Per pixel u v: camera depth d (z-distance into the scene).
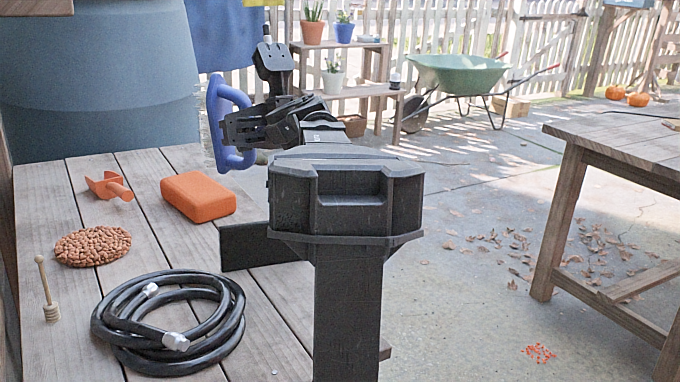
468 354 1.974
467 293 2.334
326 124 0.521
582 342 2.070
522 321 2.172
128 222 1.050
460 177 3.568
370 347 0.322
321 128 0.518
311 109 0.607
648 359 1.999
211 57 3.521
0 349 1.163
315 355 0.319
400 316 2.161
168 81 1.490
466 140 4.302
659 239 2.893
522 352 1.999
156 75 1.454
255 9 3.562
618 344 2.070
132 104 1.422
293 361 0.719
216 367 0.702
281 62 0.705
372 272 0.312
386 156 0.398
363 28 4.286
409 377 1.851
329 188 0.322
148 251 0.956
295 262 0.947
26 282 0.852
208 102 0.774
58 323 0.766
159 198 1.156
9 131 1.474
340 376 0.324
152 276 0.860
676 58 6.553
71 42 1.324
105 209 1.096
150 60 1.431
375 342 0.322
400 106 3.951
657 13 6.227
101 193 1.124
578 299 2.335
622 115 2.161
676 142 1.859
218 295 0.819
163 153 1.405
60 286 0.847
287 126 0.671
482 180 3.539
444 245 2.698
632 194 3.449
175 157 1.381
